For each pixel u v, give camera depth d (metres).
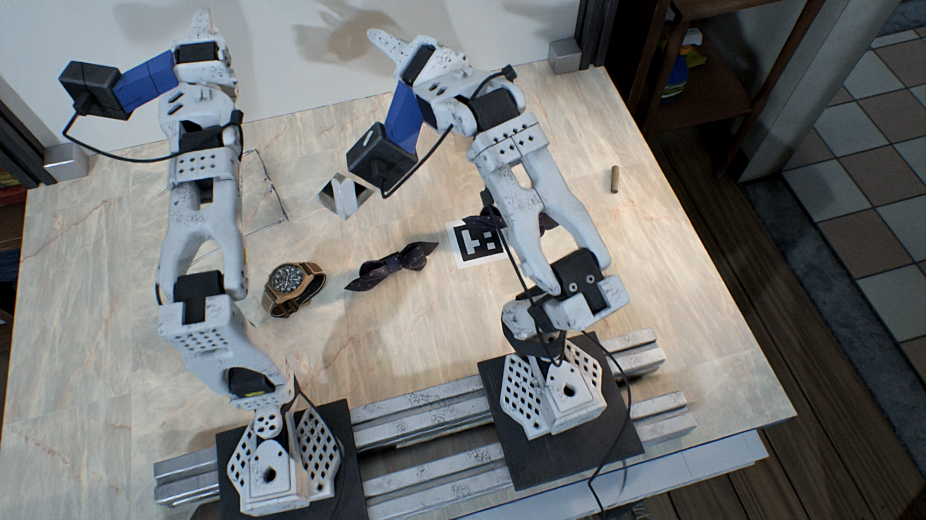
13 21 0.696
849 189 1.930
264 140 0.896
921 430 1.556
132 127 0.864
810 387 1.615
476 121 0.455
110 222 0.828
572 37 0.946
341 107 0.926
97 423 0.691
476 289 0.767
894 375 1.629
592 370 0.646
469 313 0.751
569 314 0.443
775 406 0.687
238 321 0.448
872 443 1.540
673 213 0.819
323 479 0.595
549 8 0.887
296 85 0.880
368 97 0.935
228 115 0.527
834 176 1.957
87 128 0.845
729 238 1.848
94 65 0.507
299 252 0.799
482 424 0.682
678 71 1.612
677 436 0.661
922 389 1.610
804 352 1.663
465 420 0.669
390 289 0.769
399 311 0.754
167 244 0.468
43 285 0.781
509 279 0.774
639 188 0.841
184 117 0.525
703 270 0.775
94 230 0.822
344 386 0.707
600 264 0.460
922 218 1.871
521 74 0.954
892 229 1.854
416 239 0.806
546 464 0.615
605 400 0.647
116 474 0.663
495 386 0.657
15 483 0.660
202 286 0.449
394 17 0.828
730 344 0.725
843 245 1.828
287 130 0.905
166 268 0.458
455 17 0.855
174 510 0.643
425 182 0.852
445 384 0.665
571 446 0.624
